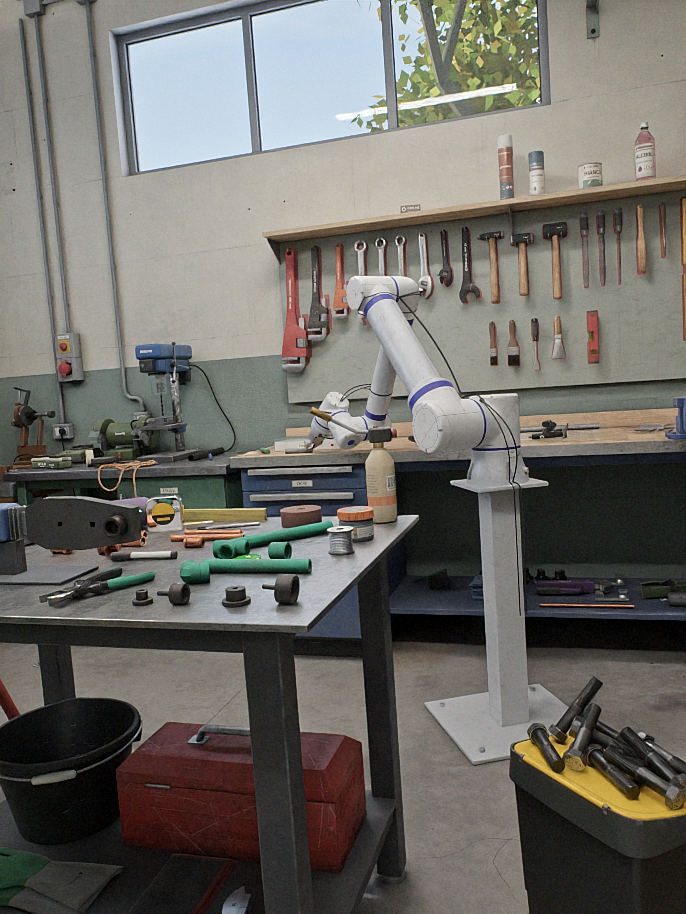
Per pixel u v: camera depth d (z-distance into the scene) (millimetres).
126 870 1558
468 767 2279
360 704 2776
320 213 3713
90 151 4040
